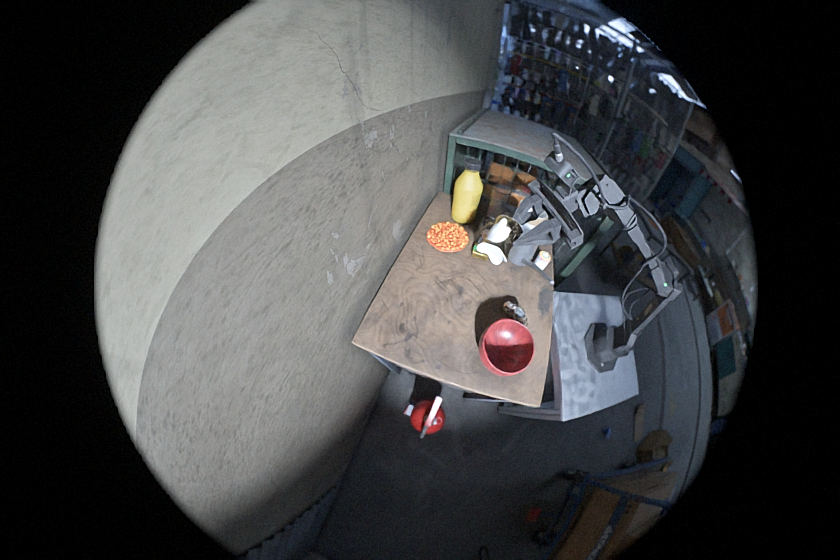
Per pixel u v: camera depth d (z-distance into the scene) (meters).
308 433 0.362
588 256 1.649
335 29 0.085
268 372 0.227
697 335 1.011
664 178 2.376
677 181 1.998
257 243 0.171
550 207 0.284
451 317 0.472
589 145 1.626
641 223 2.273
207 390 0.115
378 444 0.875
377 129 0.291
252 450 0.175
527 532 0.462
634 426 0.737
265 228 0.176
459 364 0.413
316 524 0.402
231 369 0.157
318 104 0.157
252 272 0.175
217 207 0.108
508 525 0.530
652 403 0.791
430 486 0.741
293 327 0.272
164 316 0.068
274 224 0.187
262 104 0.095
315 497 0.421
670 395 0.754
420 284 0.518
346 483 0.714
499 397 0.373
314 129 0.176
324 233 0.284
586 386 0.484
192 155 0.059
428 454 0.854
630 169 1.467
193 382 0.097
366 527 0.539
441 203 0.700
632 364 0.497
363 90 0.205
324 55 0.109
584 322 0.610
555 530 0.410
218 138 0.075
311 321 0.316
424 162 0.569
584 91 1.064
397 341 0.439
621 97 0.797
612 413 0.858
